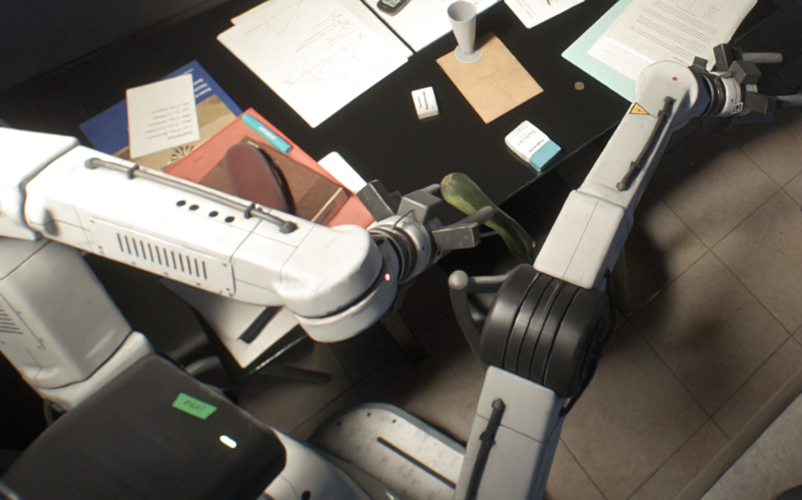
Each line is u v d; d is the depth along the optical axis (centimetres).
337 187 111.1
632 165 77.8
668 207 201.2
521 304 64.2
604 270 70.5
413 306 179.1
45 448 47.2
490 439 64.2
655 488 160.1
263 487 51.6
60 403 75.4
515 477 64.7
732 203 203.6
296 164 112.7
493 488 65.4
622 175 77.2
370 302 60.1
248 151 108.4
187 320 129.3
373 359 171.0
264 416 161.9
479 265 139.8
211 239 58.3
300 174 111.8
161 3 211.2
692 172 208.4
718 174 208.7
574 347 61.9
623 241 73.4
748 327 183.2
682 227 197.9
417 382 168.8
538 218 146.6
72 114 202.4
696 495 120.3
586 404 169.2
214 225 59.4
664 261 191.7
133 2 205.0
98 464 47.3
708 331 181.7
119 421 49.9
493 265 140.1
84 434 48.6
